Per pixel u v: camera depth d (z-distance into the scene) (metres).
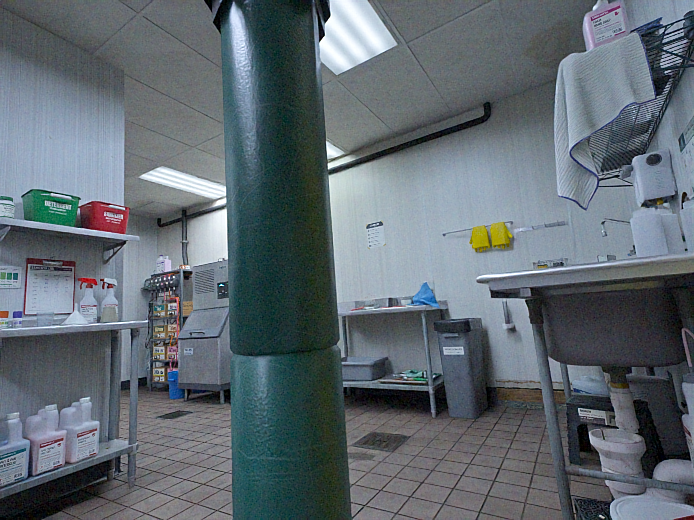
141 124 3.410
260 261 0.076
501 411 2.990
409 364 3.688
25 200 2.021
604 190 2.945
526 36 2.655
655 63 1.345
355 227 4.173
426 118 3.653
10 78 2.135
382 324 3.886
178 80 2.843
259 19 0.084
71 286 2.222
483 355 3.320
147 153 3.970
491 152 3.435
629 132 1.939
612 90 1.199
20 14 2.207
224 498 1.851
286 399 0.072
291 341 0.073
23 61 2.199
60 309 2.161
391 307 3.201
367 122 3.643
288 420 0.071
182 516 1.713
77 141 2.371
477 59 2.851
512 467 1.963
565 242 3.054
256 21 0.084
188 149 3.940
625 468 1.432
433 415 2.928
